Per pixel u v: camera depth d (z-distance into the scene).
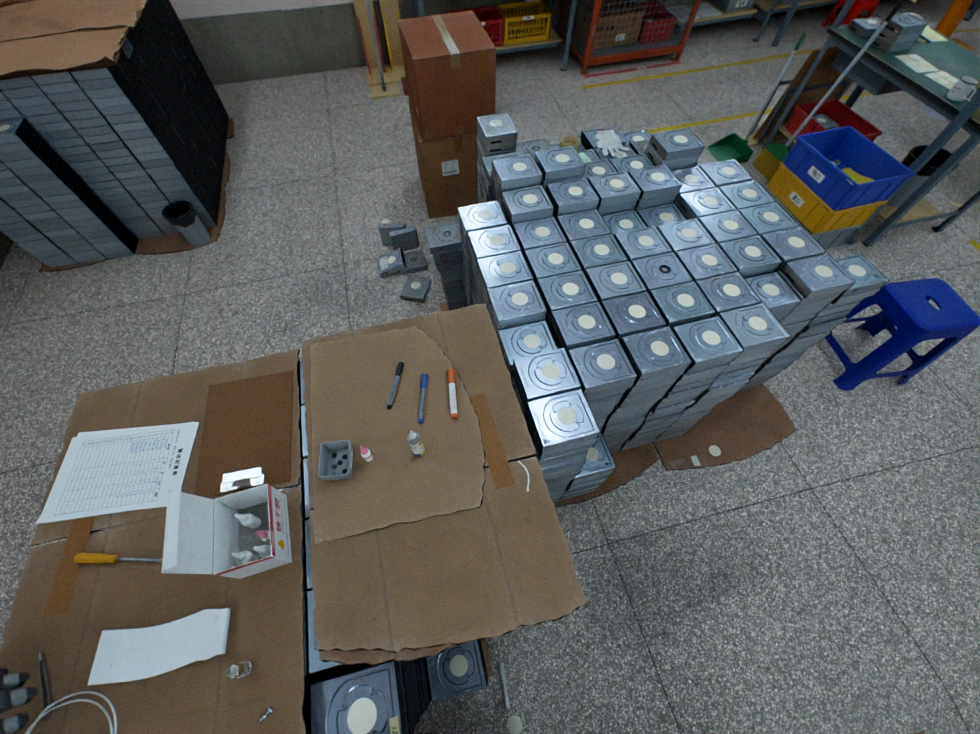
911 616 1.653
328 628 0.824
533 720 1.505
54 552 0.914
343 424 1.048
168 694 0.780
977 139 2.110
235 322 2.482
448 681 1.261
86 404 1.102
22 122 2.160
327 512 0.936
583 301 1.423
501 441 1.023
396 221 2.919
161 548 0.912
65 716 0.768
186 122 2.808
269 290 2.609
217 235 2.871
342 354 1.158
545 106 3.674
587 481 1.672
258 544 0.911
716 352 1.309
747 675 1.562
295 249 2.795
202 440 1.040
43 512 0.955
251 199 3.080
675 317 1.380
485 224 1.635
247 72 3.947
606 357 1.303
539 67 4.047
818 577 1.726
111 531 0.933
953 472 1.942
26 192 2.335
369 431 1.036
